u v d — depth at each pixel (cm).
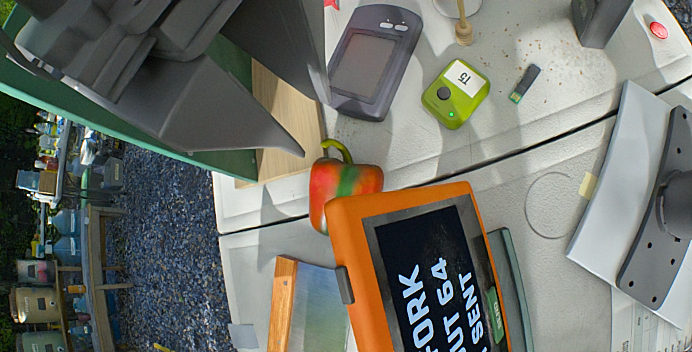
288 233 34.6
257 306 34.8
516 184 22.0
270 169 36.5
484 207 23.3
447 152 26.5
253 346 33.6
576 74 19.7
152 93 5.2
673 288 8.6
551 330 16.4
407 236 14.8
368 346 10.7
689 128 9.7
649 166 13.1
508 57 24.2
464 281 16.4
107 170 249.5
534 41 22.7
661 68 13.1
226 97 6.2
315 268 30.6
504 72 24.3
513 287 19.5
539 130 21.5
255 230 37.8
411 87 29.8
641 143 14.0
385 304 11.9
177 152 22.6
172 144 5.1
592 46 18.2
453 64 25.6
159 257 177.8
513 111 23.3
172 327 158.1
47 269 147.3
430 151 27.4
